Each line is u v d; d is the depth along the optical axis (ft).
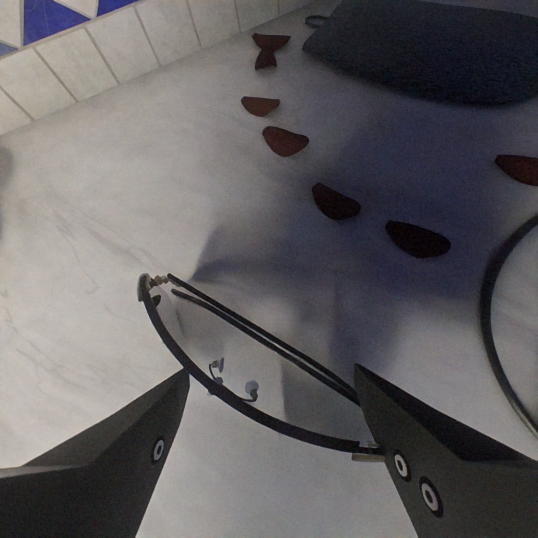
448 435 0.223
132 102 0.915
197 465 0.474
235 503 0.446
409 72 0.761
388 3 0.906
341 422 0.472
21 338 0.615
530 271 0.534
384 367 0.498
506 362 0.477
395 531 0.408
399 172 0.666
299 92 0.829
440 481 0.218
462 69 0.737
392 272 0.568
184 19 0.900
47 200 0.780
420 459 0.241
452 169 0.650
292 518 0.429
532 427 0.425
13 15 0.732
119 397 0.536
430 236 0.566
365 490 0.432
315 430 0.473
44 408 0.546
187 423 0.502
